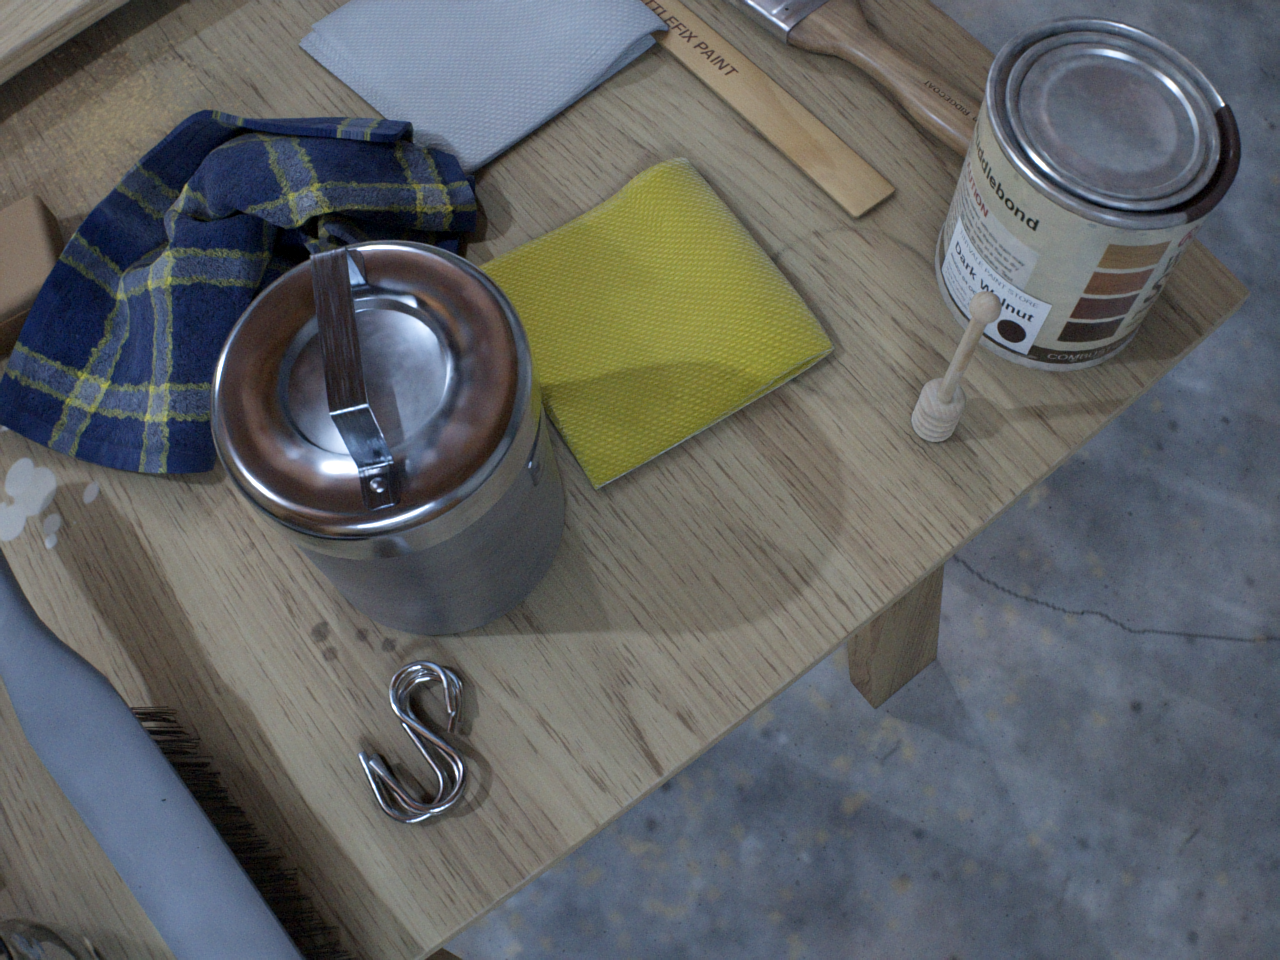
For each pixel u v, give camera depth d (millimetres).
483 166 594
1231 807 1125
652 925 1122
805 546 509
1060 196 426
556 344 546
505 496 412
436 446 383
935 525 510
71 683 436
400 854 469
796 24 603
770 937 1112
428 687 495
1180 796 1134
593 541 515
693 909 1126
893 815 1149
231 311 527
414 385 398
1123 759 1154
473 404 388
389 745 486
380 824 474
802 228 570
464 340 397
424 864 467
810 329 536
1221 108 441
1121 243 435
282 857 468
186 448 520
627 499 522
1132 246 436
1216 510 1249
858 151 586
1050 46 458
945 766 1164
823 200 576
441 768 474
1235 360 1317
